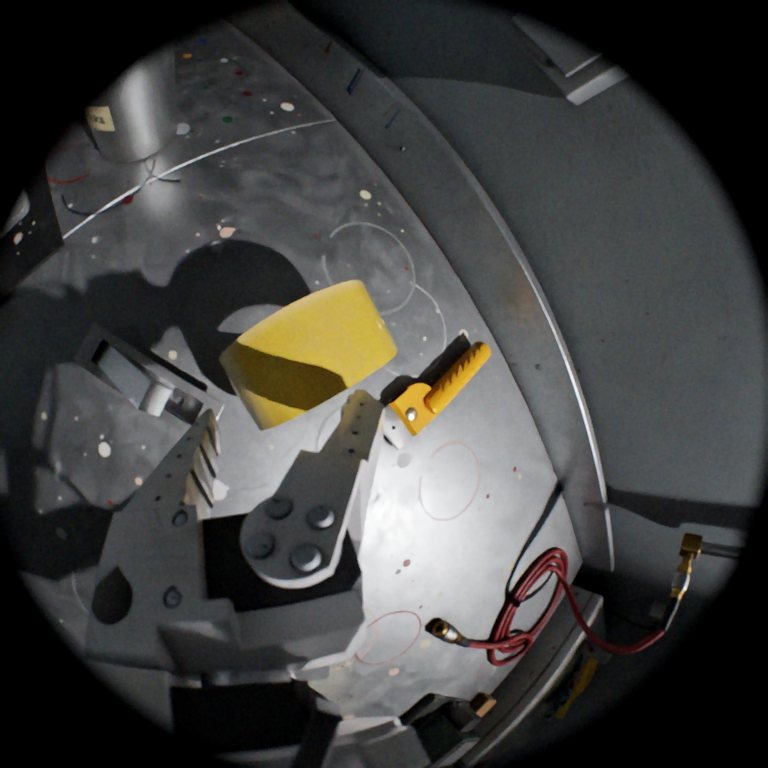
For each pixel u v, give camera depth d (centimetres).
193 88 16.6
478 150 20.9
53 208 11.3
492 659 33.0
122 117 9.9
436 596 28.4
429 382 28.6
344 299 13.6
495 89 14.9
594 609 41.8
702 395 17.2
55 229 11.8
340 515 5.5
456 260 29.9
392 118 21.1
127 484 15.7
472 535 31.1
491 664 34.6
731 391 13.9
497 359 33.9
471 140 20.5
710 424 17.3
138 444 16.4
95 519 13.9
